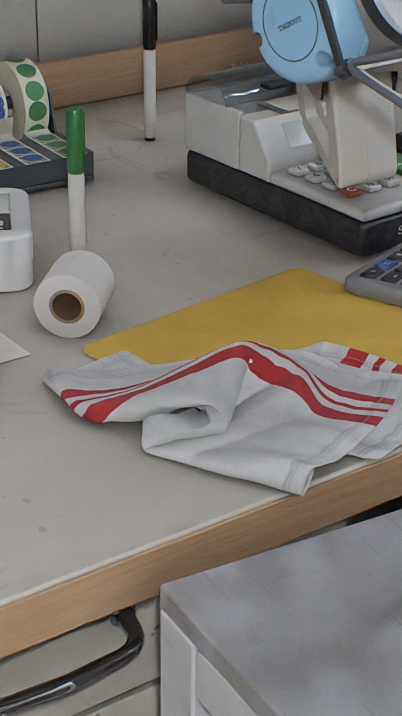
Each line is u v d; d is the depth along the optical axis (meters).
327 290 1.111
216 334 1.041
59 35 1.522
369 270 1.107
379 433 0.912
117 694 0.947
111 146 1.421
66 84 1.520
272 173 1.228
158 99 1.562
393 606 0.778
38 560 0.793
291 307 1.083
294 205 1.210
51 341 1.035
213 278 1.136
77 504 0.844
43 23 1.506
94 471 0.877
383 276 1.095
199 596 0.785
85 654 0.916
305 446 0.879
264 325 1.055
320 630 0.759
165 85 1.594
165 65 1.584
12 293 1.108
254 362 0.939
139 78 1.571
